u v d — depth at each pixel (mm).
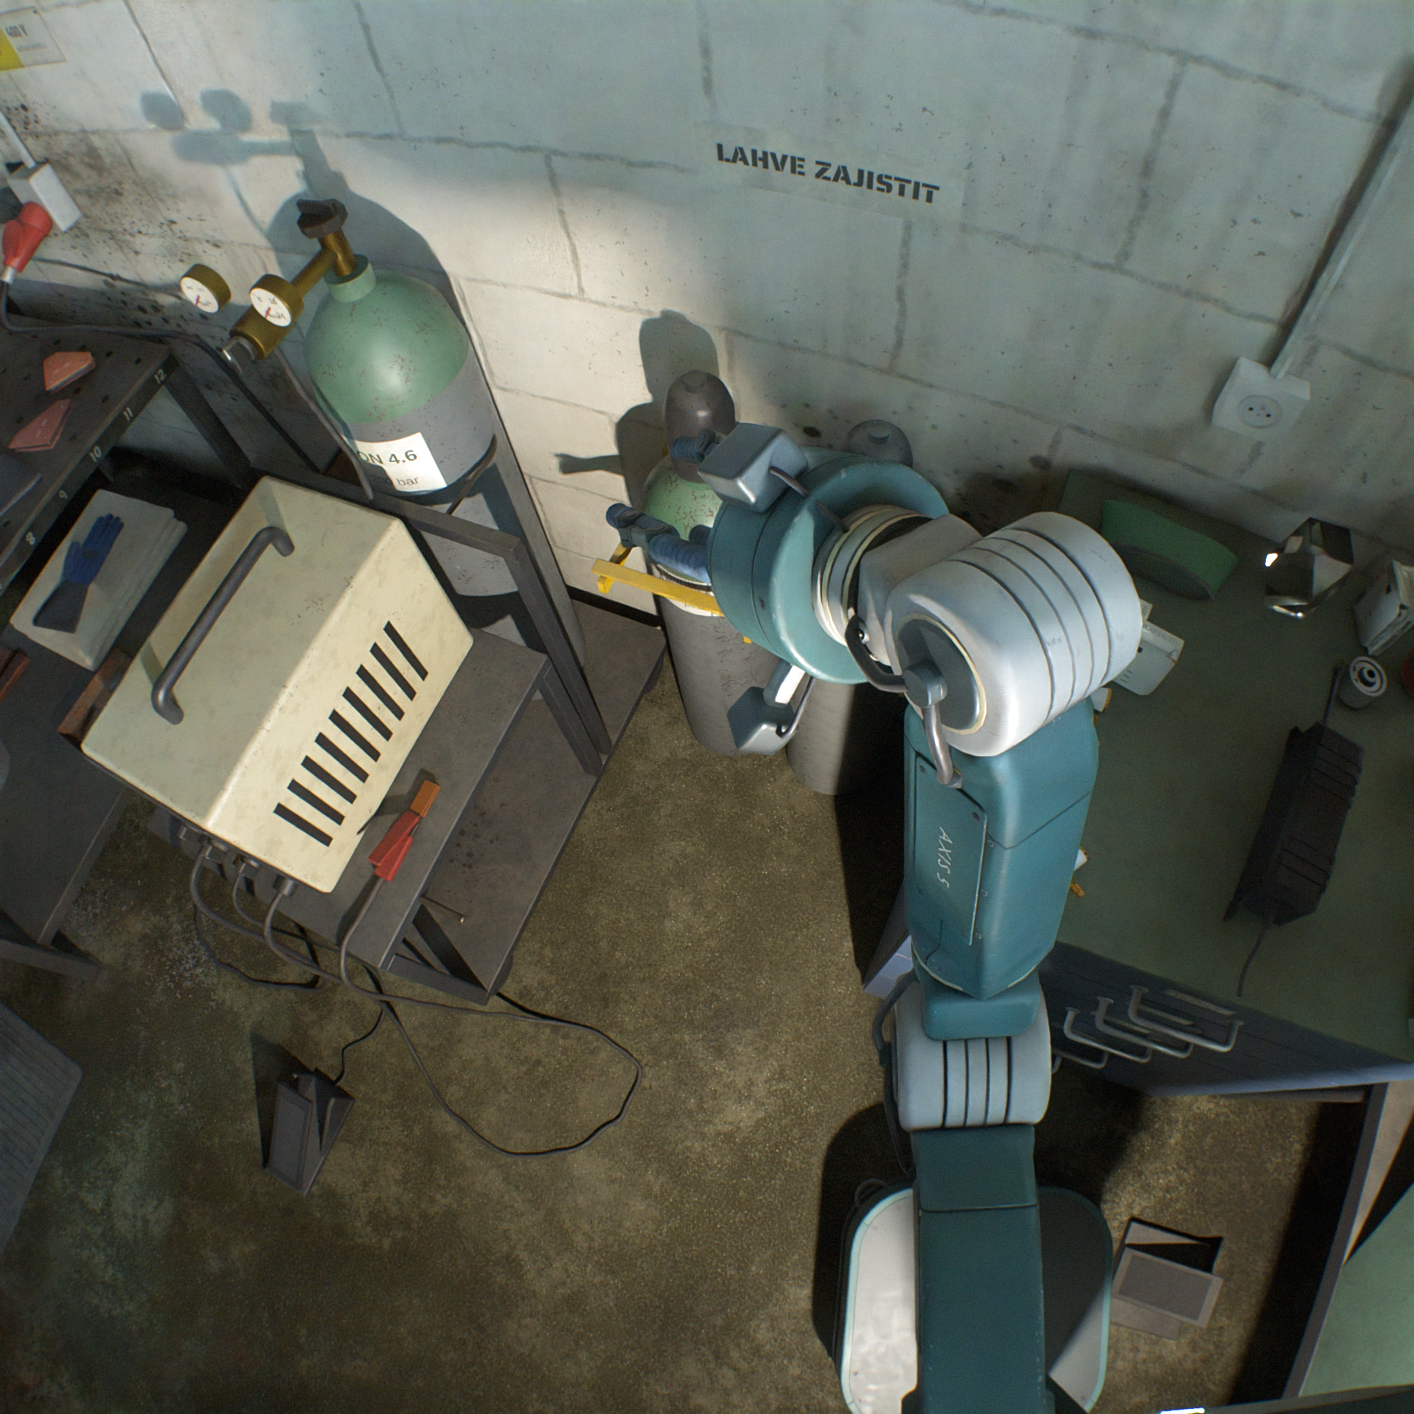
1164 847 861
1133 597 289
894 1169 1559
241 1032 1763
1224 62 590
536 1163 1615
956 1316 404
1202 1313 1246
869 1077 1643
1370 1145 967
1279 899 759
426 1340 1464
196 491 2466
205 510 2163
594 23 807
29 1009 1804
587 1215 1564
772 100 821
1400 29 488
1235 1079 1110
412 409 1115
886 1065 506
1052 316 916
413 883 1252
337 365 1053
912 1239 1283
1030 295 905
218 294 880
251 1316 1488
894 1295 1245
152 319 1751
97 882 1940
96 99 1149
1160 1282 1326
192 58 1016
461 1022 1750
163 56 1026
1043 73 678
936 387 1091
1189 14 569
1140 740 914
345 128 1063
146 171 1284
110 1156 1645
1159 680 892
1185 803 878
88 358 1504
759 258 1025
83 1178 1622
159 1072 1729
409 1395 1413
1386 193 608
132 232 1469
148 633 2007
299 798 1104
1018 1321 396
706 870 1855
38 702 1951
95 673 1971
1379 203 619
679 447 537
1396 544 931
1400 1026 746
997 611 276
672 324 1191
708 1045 1697
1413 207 604
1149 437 998
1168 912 831
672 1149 1612
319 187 1189
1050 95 694
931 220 875
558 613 1716
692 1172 1589
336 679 1101
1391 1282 787
